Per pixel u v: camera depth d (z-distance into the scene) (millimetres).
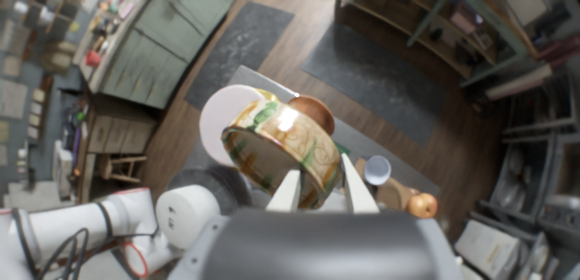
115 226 300
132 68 1008
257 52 1513
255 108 168
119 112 1211
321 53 1423
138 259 342
